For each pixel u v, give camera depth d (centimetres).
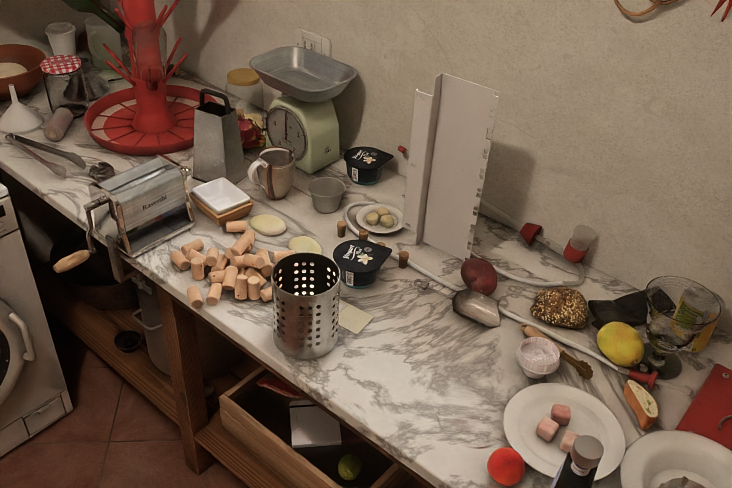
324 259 128.4
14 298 187.7
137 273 158.2
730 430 118.2
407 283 146.7
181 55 220.5
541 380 127.3
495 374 127.9
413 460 112.8
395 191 173.9
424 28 156.0
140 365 216.2
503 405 122.3
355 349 131.1
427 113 137.4
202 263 142.3
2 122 187.0
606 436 116.4
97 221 149.8
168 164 152.7
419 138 141.5
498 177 160.8
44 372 206.8
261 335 132.7
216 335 203.9
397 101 170.6
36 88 208.3
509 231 163.1
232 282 139.9
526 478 110.9
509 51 144.7
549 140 147.8
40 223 250.1
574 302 138.6
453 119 137.9
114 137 186.9
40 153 179.7
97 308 236.2
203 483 206.5
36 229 249.9
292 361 128.0
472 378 126.9
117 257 151.6
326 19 173.9
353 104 180.8
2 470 206.0
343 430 187.0
